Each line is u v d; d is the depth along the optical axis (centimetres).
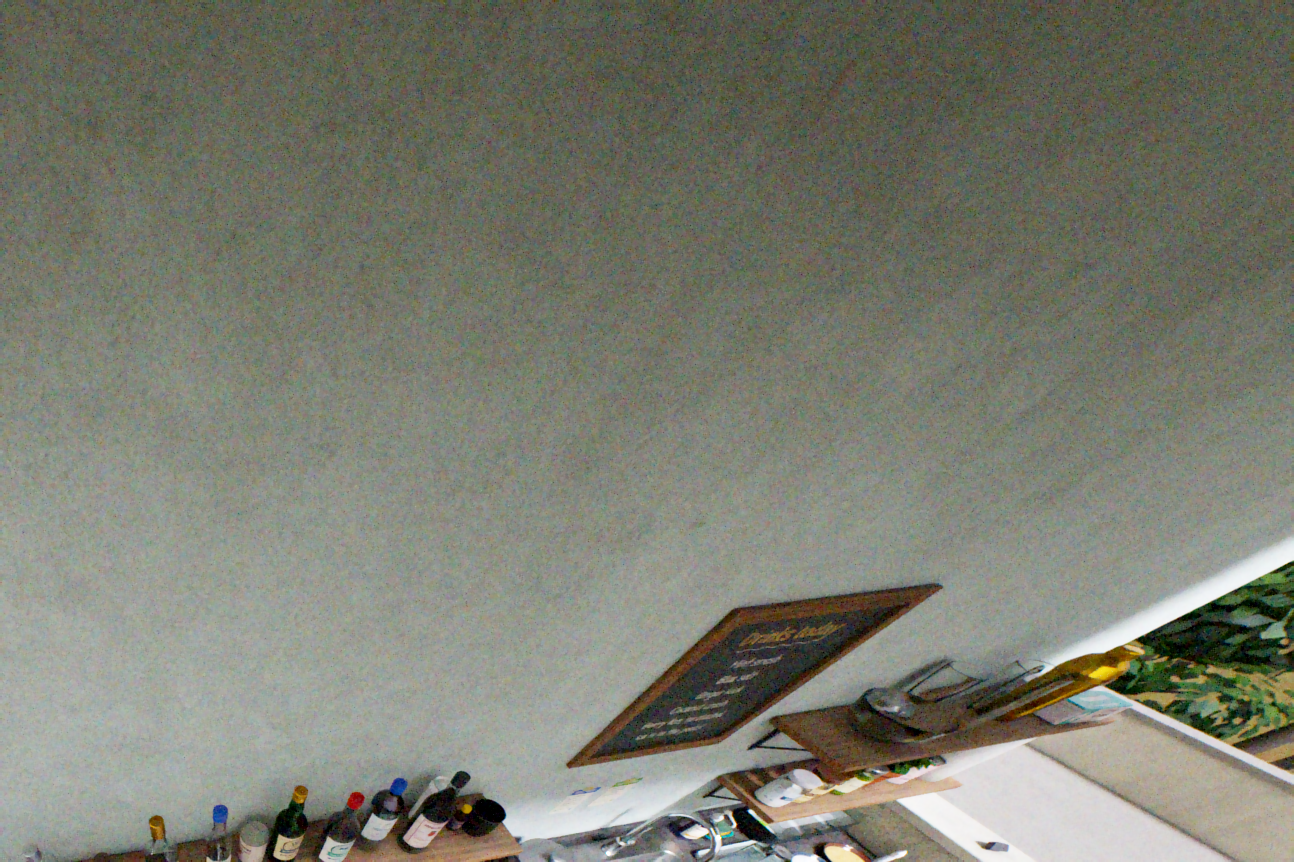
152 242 36.6
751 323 49.2
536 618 78.9
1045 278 51.2
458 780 95.2
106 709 76.8
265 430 48.6
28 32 28.7
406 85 32.9
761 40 34.3
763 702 118.8
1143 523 89.9
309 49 31.1
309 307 41.5
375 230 38.4
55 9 28.3
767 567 79.7
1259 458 81.3
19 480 48.0
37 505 50.2
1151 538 94.4
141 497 51.5
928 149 40.9
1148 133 42.9
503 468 56.8
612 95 35.1
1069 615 113.7
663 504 65.4
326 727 92.5
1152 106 41.4
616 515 65.4
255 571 61.6
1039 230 47.4
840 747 119.8
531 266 42.1
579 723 110.4
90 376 42.4
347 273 40.2
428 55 32.1
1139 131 42.6
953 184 43.2
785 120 37.8
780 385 55.1
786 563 79.8
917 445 65.5
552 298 44.3
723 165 39.2
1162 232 49.7
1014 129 40.9
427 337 44.9
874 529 77.3
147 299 39.1
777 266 45.6
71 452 46.9
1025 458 71.2
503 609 75.8
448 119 34.5
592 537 67.6
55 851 111.8
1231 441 76.7
